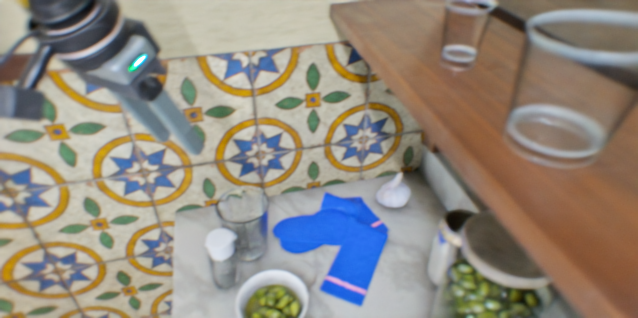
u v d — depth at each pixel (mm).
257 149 742
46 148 644
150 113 451
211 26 596
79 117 627
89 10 320
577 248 247
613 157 316
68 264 791
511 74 428
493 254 445
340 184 839
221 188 774
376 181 846
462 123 355
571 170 304
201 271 670
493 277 433
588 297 228
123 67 336
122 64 335
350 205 744
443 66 444
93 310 881
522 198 280
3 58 296
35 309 837
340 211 762
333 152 791
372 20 558
